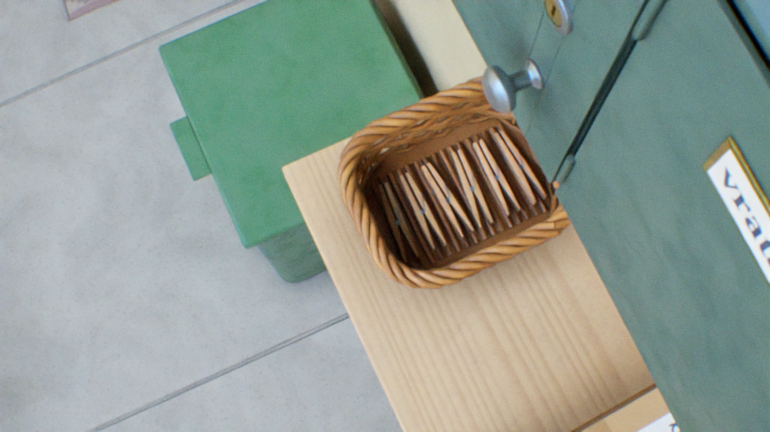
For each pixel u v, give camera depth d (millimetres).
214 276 1687
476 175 883
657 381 587
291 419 1622
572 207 603
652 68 410
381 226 874
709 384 504
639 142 459
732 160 373
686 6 359
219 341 1657
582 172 557
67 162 1744
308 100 1326
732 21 335
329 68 1339
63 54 1801
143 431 1617
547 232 809
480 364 849
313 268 1621
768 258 378
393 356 851
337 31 1353
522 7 532
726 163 379
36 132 1760
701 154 401
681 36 373
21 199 1726
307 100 1326
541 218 875
